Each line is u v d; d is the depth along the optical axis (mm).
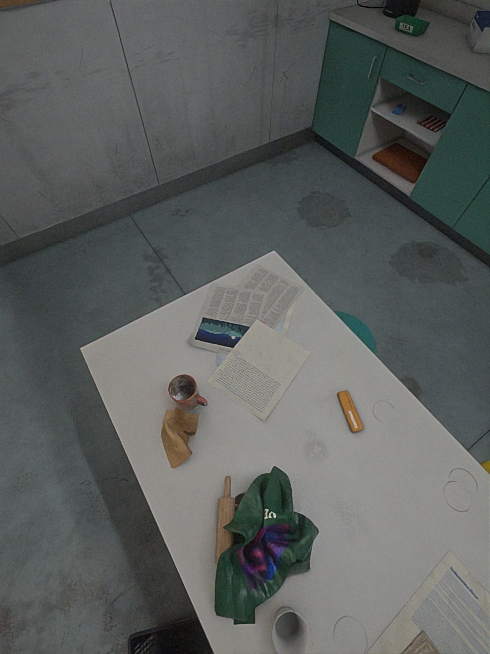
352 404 917
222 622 690
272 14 1988
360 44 2107
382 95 2251
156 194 2457
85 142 1928
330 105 2540
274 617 694
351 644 672
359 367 995
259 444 879
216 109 2233
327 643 673
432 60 1793
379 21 2059
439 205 2183
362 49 2112
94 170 2075
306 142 2934
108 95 1819
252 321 1078
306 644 611
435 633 680
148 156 2207
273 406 930
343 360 1008
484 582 724
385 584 723
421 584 723
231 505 770
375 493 817
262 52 2123
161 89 1948
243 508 757
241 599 689
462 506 801
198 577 730
